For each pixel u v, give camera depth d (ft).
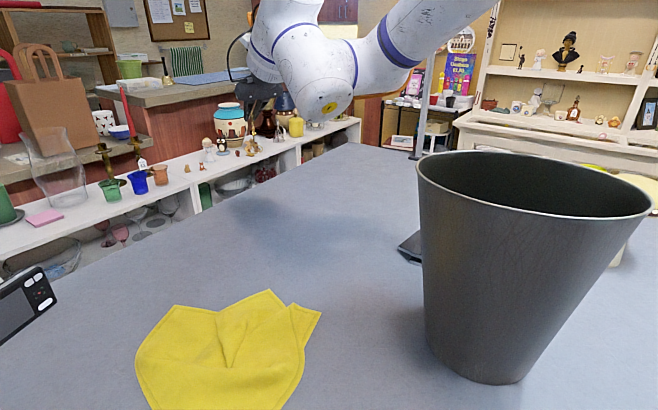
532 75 7.316
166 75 5.838
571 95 7.597
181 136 6.035
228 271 2.468
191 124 6.127
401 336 1.968
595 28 6.972
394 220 3.114
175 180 4.493
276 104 6.345
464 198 1.320
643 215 1.208
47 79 4.436
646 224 3.079
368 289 2.311
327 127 6.772
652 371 1.780
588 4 6.900
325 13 12.410
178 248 2.713
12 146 4.678
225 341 1.827
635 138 6.647
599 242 1.237
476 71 8.533
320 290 2.300
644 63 6.754
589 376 1.752
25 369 1.769
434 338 1.803
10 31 7.912
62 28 9.550
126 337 1.950
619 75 6.699
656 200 2.178
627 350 1.893
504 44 7.947
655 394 1.670
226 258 2.603
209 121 6.407
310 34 1.923
